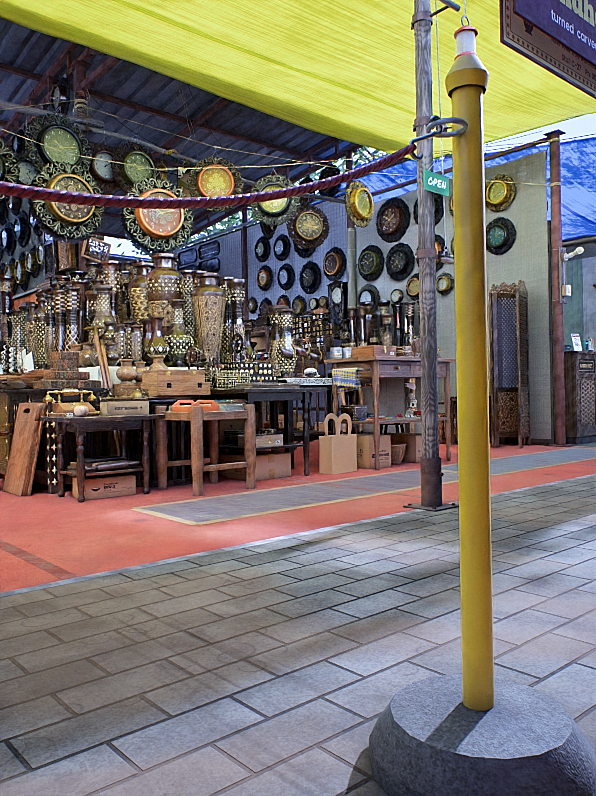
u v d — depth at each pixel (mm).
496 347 6009
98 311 4529
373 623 1477
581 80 3756
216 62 4807
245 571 1932
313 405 8481
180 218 5106
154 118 7393
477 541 890
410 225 7228
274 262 9034
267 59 4689
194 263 10548
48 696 1145
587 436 6241
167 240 5163
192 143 8139
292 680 1191
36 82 6508
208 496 3392
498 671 1212
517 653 1293
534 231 6132
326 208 8245
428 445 2924
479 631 890
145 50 4712
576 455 5111
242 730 1017
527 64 4786
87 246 5662
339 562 2015
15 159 5018
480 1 3999
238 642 1379
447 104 5495
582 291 9161
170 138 7891
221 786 872
